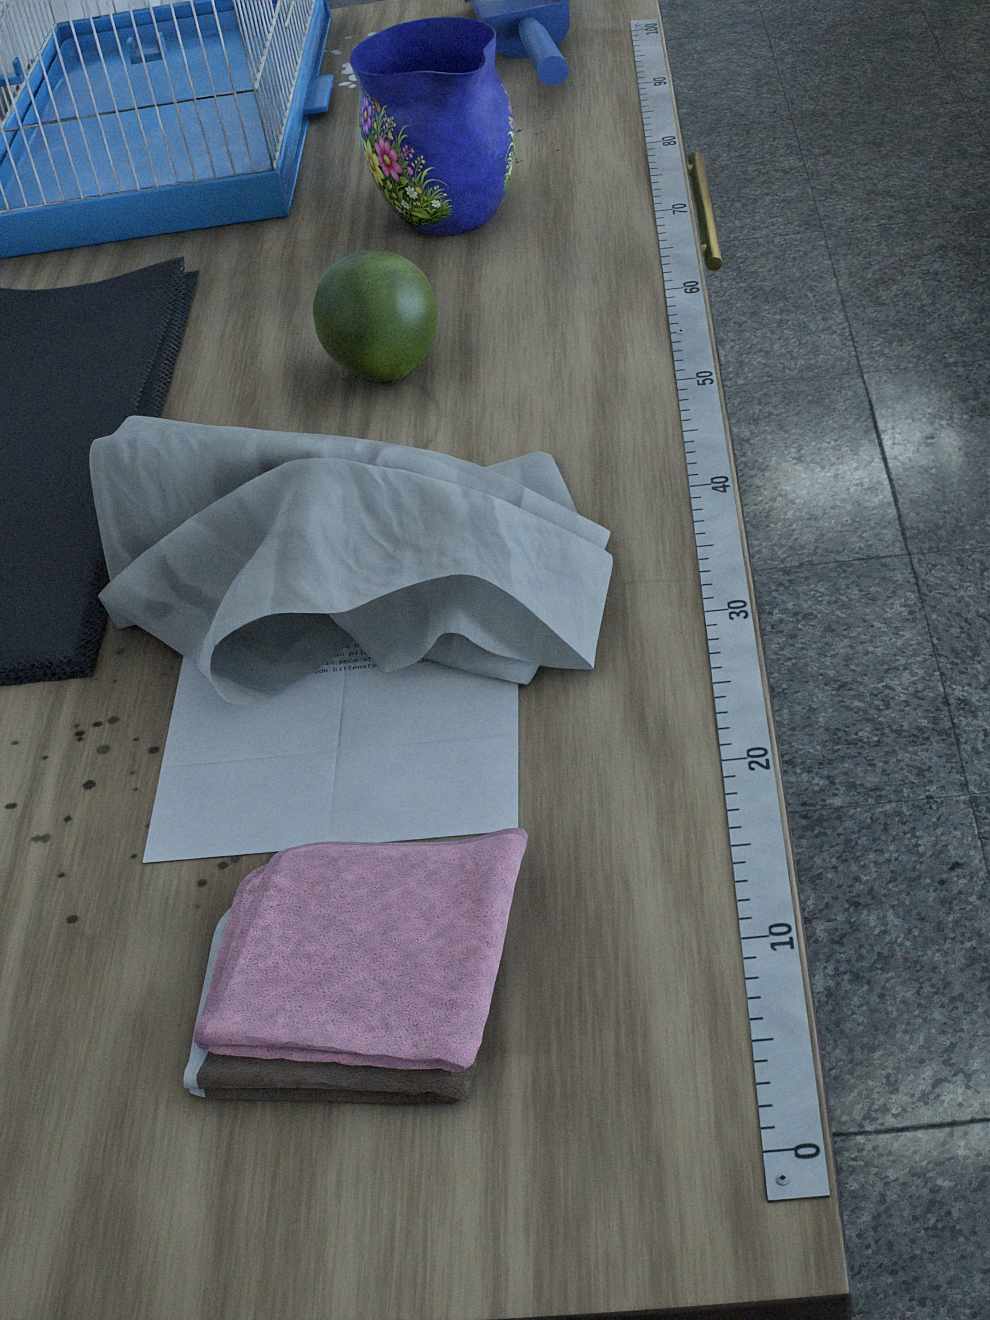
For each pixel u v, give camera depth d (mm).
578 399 1023
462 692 856
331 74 1387
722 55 3437
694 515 928
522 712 841
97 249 1252
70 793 846
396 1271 636
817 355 2623
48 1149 697
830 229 2886
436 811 802
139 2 2011
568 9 1365
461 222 1172
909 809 1956
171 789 837
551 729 830
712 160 3117
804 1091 665
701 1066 682
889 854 1914
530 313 1099
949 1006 1758
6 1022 748
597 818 785
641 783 797
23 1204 679
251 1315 631
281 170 1229
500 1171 661
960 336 2609
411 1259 639
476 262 1155
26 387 1116
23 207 1241
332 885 755
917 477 2379
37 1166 691
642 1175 651
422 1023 696
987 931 1818
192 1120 698
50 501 1020
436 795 809
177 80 1441
